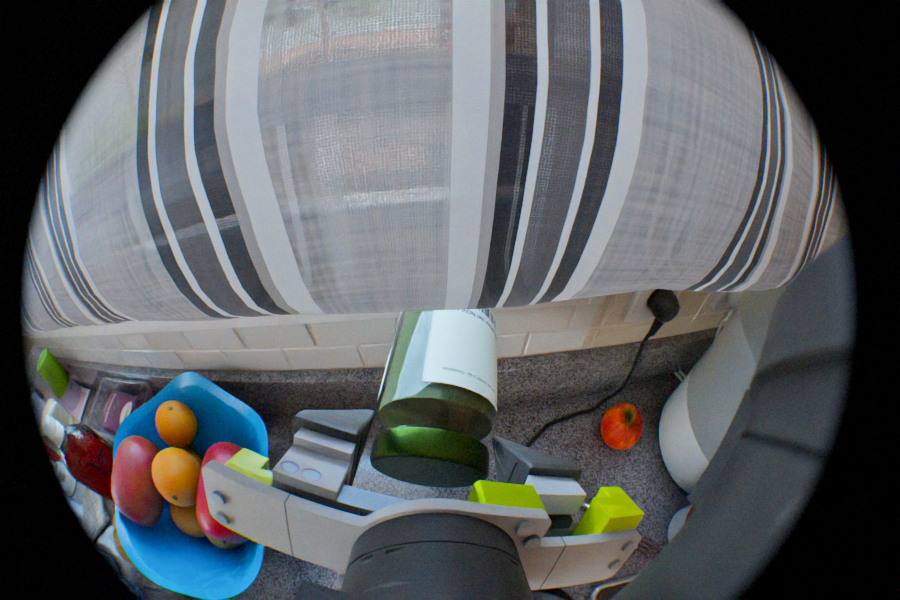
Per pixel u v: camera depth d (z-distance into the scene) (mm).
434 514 73
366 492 91
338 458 100
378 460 153
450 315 201
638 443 380
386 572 52
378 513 76
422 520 70
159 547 178
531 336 364
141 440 236
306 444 99
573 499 99
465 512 74
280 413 427
